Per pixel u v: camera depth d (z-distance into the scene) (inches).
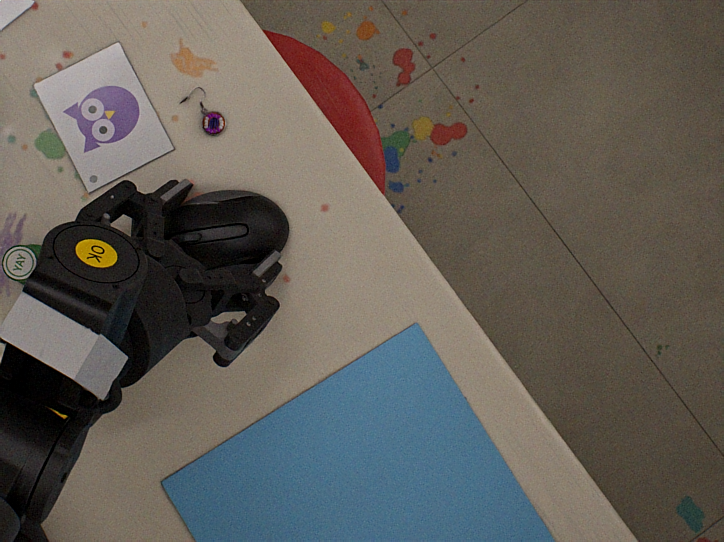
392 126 62.72
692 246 62.00
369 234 38.49
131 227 36.80
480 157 62.54
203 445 37.72
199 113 38.94
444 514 37.42
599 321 61.56
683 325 61.53
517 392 37.91
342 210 38.58
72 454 28.52
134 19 39.30
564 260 61.92
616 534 37.40
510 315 61.59
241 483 37.53
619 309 61.63
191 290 34.68
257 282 35.93
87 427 29.15
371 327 38.14
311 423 37.74
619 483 60.62
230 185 38.67
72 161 38.76
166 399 37.88
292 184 38.67
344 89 49.95
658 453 60.79
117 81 38.99
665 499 60.52
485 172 62.45
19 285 38.30
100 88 38.97
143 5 39.36
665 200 62.28
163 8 39.35
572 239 62.05
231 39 39.23
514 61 63.13
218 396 37.89
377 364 37.95
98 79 39.00
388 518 37.40
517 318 61.58
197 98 39.00
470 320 38.20
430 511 37.43
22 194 38.64
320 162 38.76
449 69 63.08
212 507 37.44
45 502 27.59
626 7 63.47
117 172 38.65
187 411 37.84
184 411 37.84
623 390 61.15
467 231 62.09
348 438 37.69
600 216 62.18
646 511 60.46
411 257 38.40
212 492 37.50
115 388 30.14
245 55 39.17
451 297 38.27
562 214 62.20
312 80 49.88
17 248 36.04
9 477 27.25
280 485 37.52
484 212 62.21
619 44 63.24
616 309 61.63
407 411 37.78
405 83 62.98
